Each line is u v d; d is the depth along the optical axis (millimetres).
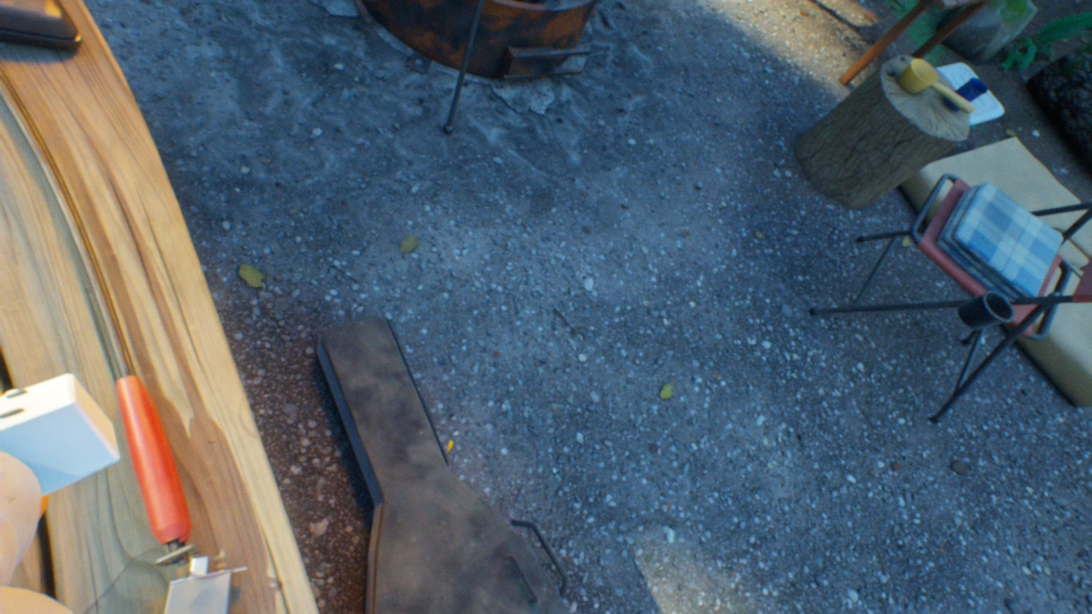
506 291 1693
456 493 1282
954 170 2605
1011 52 3441
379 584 1158
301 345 1427
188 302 667
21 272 628
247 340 1387
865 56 2723
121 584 553
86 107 721
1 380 595
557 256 1813
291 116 1680
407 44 1934
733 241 2129
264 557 593
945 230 1822
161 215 696
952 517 1952
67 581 546
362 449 1264
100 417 335
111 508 570
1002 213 1862
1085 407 2361
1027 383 2377
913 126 2107
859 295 2037
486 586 1226
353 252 1572
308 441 1345
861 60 2741
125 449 591
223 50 1689
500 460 1483
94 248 658
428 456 1292
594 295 1805
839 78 2841
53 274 635
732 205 2208
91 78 738
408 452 1281
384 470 1248
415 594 1173
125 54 1579
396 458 1267
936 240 1812
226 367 653
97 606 544
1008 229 1835
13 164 670
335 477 1330
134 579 556
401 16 1862
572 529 1480
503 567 1254
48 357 604
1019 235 1840
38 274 631
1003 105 3288
